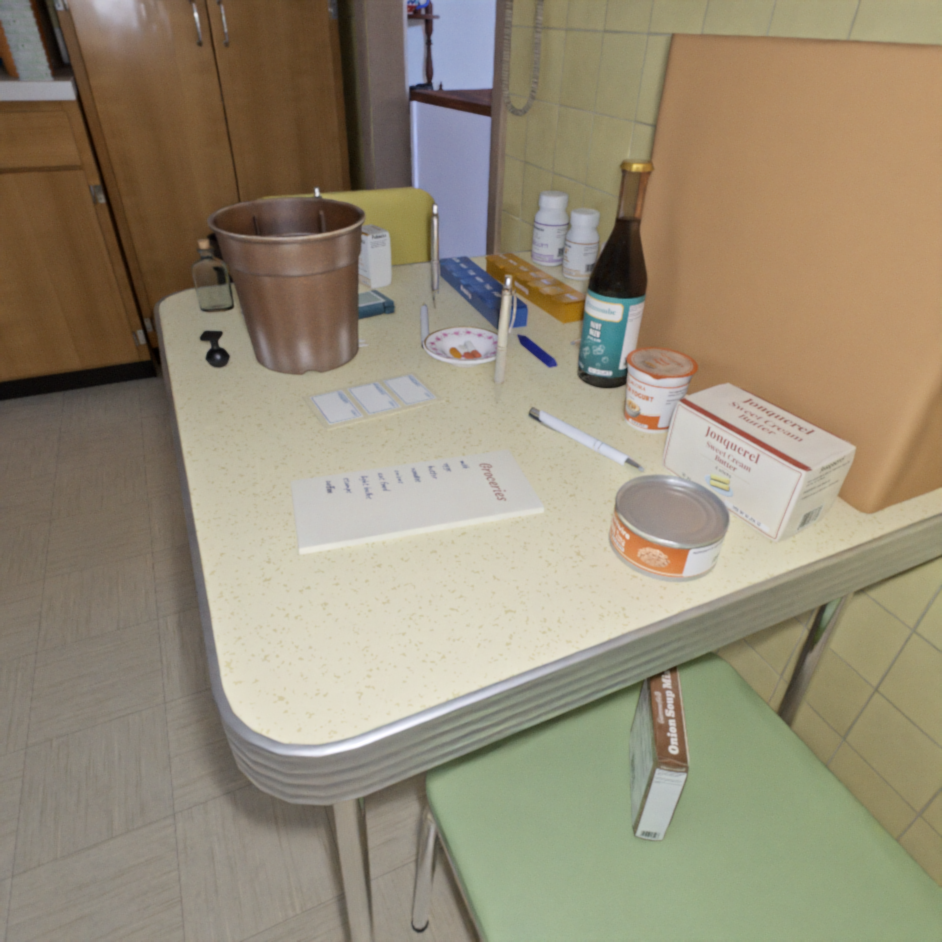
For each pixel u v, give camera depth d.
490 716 0.403
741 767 0.661
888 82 0.449
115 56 1.782
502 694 0.396
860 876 0.580
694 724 0.700
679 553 0.457
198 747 1.151
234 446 0.603
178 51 1.834
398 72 1.995
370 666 0.404
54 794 1.075
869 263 0.491
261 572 0.469
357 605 0.446
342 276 0.679
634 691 0.734
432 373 0.738
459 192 1.965
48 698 1.223
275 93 1.988
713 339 0.654
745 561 0.495
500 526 0.520
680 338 0.699
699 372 0.685
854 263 0.502
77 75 1.784
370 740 0.363
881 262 0.483
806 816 0.622
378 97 2.009
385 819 1.058
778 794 0.639
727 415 0.535
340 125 2.131
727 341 0.637
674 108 0.634
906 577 0.730
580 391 0.713
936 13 0.582
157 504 1.708
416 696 0.388
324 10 1.927
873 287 0.493
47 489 1.746
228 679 0.393
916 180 0.448
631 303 0.659
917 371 0.476
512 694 0.401
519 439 0.628
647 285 0.729
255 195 2.118
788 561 0.496
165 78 1.854
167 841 1.020
